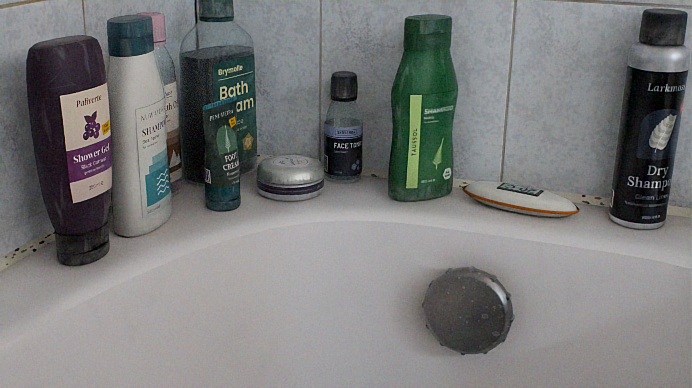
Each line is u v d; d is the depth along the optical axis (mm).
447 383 852
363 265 842
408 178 853
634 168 787
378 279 844
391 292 845
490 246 806
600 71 827
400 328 853
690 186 833
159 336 739
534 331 809
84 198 691
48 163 668
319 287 842
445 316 809
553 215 820
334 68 918
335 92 886
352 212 839
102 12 793
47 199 684
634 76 768
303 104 944
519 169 885
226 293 791
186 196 870
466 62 868
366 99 917
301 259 829
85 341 670
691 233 798
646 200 792
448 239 818
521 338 815
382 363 866
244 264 798
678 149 826
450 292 802
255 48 942
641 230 803
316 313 849
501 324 793
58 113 656
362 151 938
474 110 881
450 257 821
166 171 793
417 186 857
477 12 849
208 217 817
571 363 803
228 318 798
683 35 753
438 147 854
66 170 674
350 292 849
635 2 797
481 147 891
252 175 934
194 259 759
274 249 815
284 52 932
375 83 908
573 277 785
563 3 819
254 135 929
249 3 928
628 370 777
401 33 881
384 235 833
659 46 752
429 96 829
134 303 711
